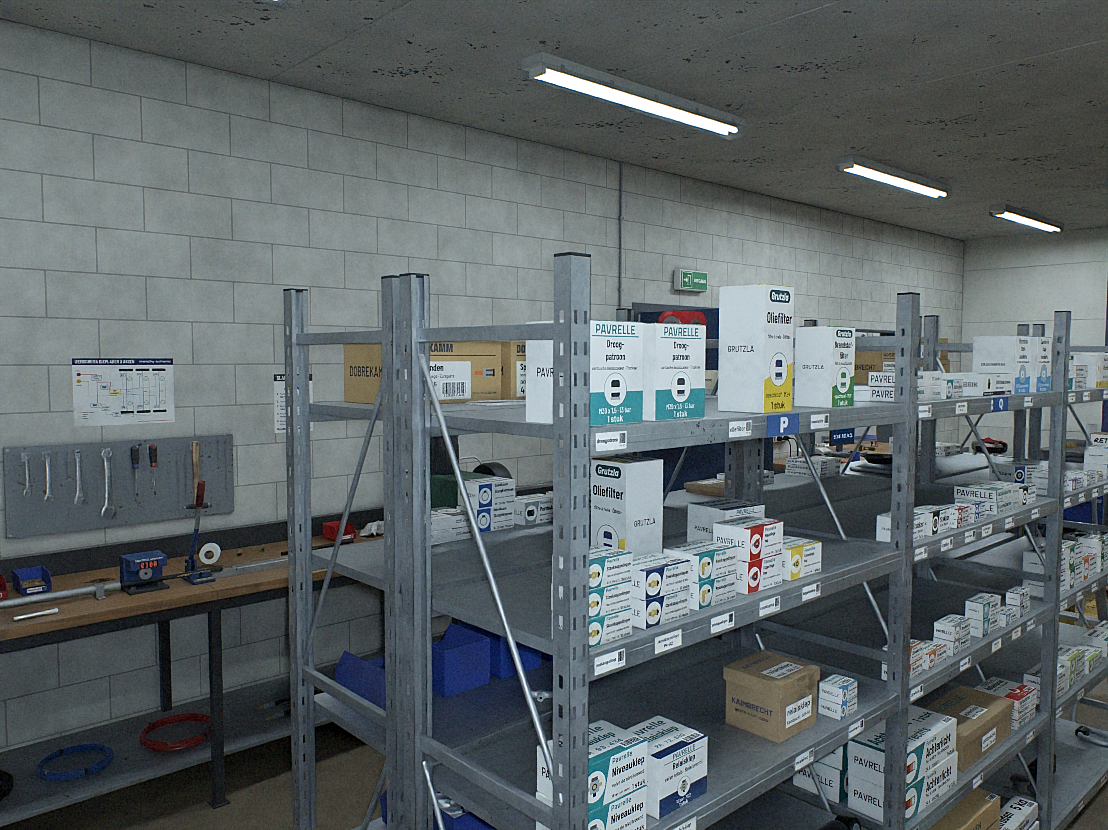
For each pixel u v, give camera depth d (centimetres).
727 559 172.4
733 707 202.1
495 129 508.6
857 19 342.3
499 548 220.8
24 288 353.0
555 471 139.1
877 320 853.7
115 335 377.4
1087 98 445.7
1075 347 402.7
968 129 506.5
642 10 333.8
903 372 222.5
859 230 820.8
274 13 337.4
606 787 150.2
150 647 393.6
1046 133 515.2
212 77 400.7
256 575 363.9
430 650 175.7
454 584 188.3
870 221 834.6
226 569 365.2
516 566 201.7
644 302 614.8
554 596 140.5
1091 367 333.8
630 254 602.4
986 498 270.5
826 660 246.3
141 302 384.1
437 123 487.2
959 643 252.3
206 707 396.5
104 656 380.4
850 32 356.0
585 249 572.0
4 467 349.8
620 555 149.3
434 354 209.2
